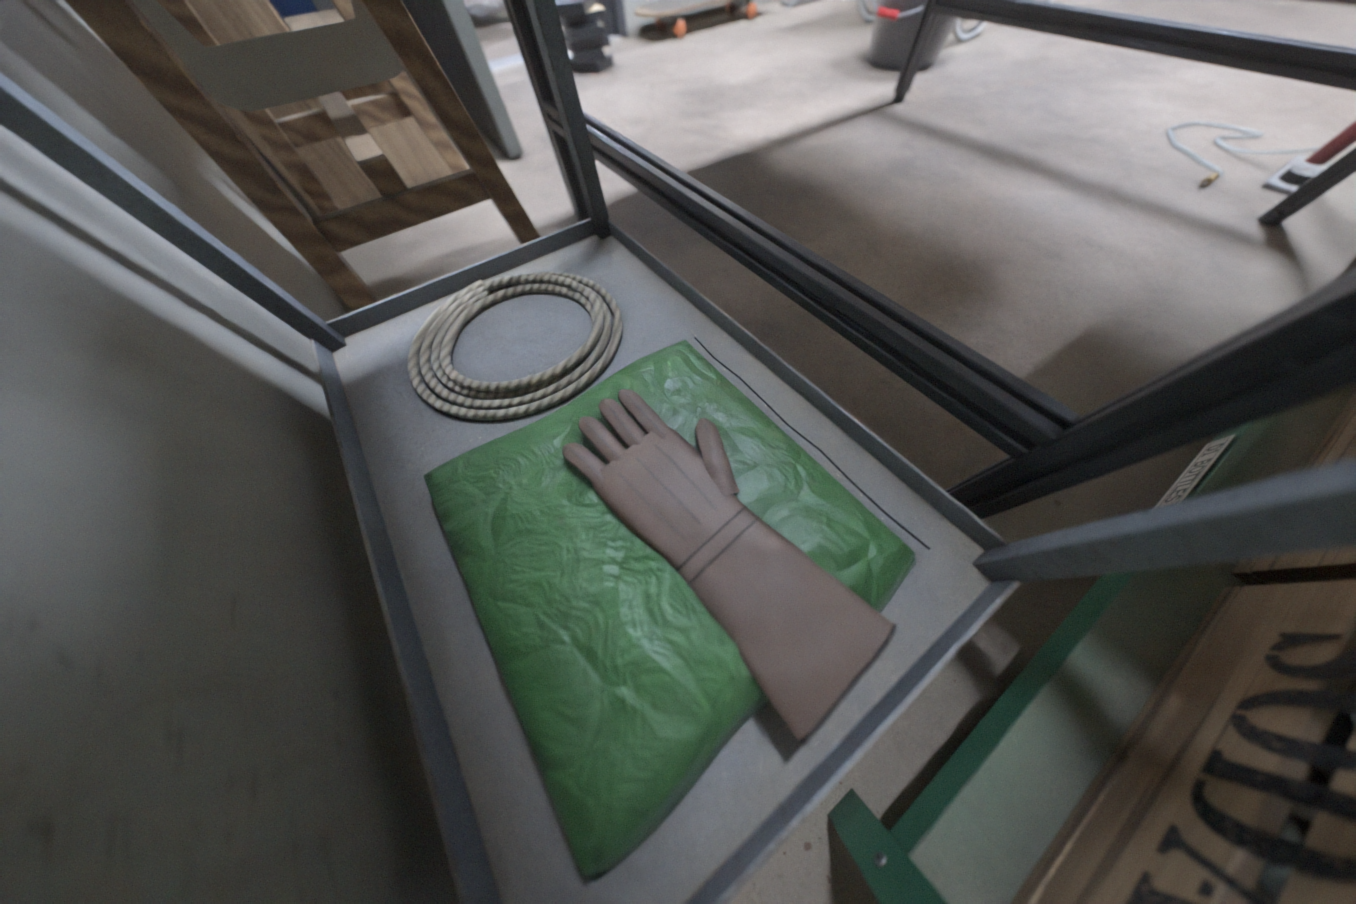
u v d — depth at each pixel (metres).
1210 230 0.703
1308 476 0.133
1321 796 0.170
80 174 0.266
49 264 0.248
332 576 0.293
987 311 0.615
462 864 0.200
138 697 0.162
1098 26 0.738
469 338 0.446
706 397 0.323
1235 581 0.300
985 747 0.260
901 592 0.279
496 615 0.243
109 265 0.290
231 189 0.581
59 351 0.221
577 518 0.270
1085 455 0.241
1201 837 0.186
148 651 0.174
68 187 0.302
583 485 0.283
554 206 0.854
